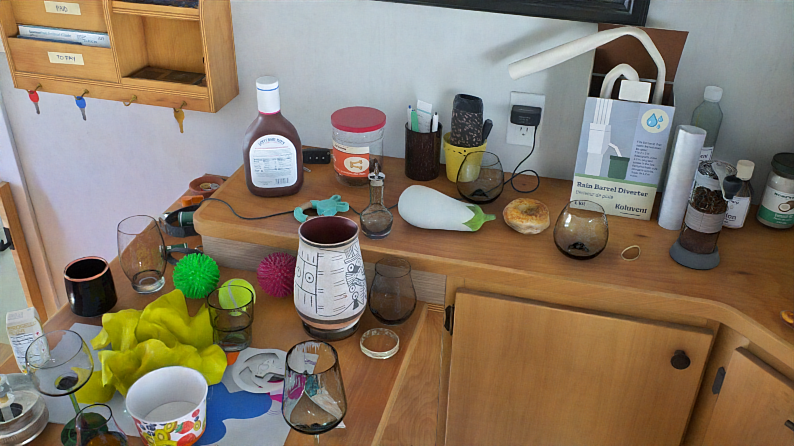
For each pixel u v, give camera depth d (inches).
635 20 50.78
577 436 54.83
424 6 56.59
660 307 47.43
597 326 49.47
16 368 46.53
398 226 53.82
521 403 54.64
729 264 50.24
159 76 62.35
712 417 49.38
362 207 56.13
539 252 51.14
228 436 41.85
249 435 41.94
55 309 84.52
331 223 49.18
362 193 58.03
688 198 52.84
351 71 60.87
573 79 56.44
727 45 52.38
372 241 52.01
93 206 75.86
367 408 44.06
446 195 57.72
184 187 71.53
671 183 52.54
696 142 50.29
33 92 63.30
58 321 50.60
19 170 75.39
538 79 57.14
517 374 53.35
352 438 42.03
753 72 52.83
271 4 59.75
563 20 54.44
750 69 52.78
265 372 45.62
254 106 64.94
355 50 59.86
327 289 46.85
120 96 62.44
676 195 52.61
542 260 50.29
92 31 61.79
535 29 55.29
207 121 67.01
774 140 54.83
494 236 52.85
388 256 50.99
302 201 56.77
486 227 53.90
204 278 51.36
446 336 54.25
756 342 44.73
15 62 63.70
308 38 60.39
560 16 52.12
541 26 55.07
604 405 52.70
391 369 47.01
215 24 58.66
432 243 51.91
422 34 57.74
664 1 52.00
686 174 51.60
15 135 73.78
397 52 59.02
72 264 50.66
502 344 52.33
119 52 60.76
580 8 51.38
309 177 60.21
